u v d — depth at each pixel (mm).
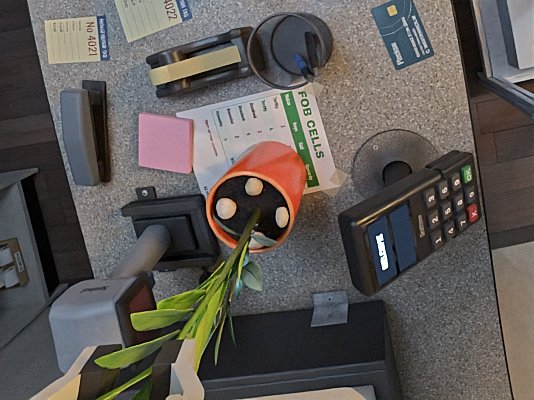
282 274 517
